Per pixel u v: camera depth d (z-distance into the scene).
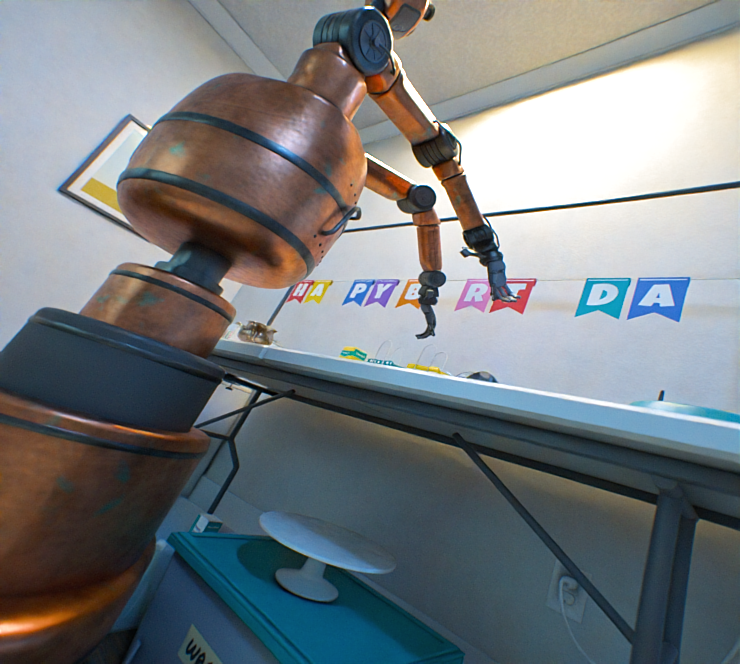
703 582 0.905
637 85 1.847
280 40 2.538
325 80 0.734
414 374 0.650
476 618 1.080
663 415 0.442
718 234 1.292
